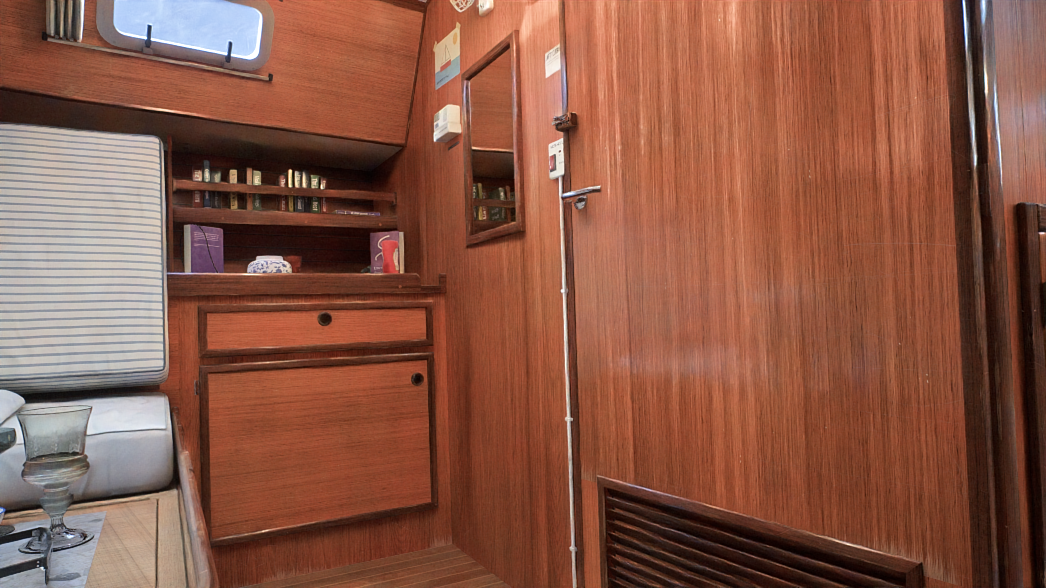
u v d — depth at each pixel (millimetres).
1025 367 852
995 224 760
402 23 2325
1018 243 857
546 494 1657
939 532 777
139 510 1050
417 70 2422
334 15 2193
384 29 2302
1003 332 759
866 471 847
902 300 809
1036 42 905
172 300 1840
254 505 1907
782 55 940
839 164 872
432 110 2301
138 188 1758
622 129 1210
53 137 1716
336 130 2383
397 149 2610
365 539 2068
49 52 1837
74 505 1092
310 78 2248
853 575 866
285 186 2512
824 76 888
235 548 1891
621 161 1213
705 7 1051
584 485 1310
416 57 2412
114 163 1755
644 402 1172
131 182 1756
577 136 1316
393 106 2455
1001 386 753
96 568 800
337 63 2272
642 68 1167
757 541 1069
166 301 1698
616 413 1232
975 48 766
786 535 936
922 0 786
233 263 2568
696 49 1067
